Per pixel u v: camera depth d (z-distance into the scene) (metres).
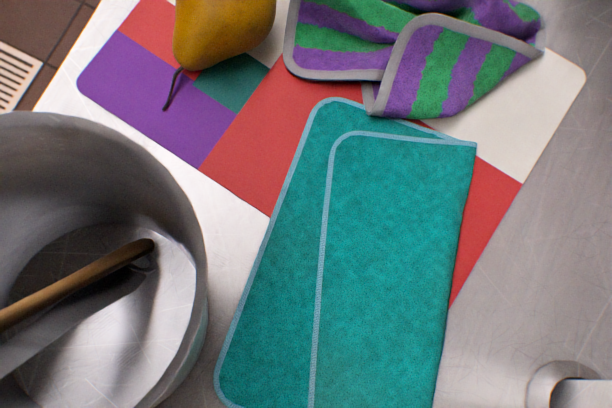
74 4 1.460
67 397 0.405
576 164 0.473
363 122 0.463
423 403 0.411
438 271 0.432
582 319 0.447
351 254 0.438
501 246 0.454
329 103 0.464
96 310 0.351
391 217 0.446
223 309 0.428
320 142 0.457
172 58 0.464
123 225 0.432
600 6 0.504
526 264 0.453
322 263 0.435
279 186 0.449
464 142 0.458
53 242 0.426
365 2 0.451
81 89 0.453
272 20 0.440
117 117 0.452
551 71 0.487
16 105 1.395
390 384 0.417
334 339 0.425
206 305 0.391
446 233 0.438
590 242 0.460
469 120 0.473
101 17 0.468
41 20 1.444
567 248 0.458
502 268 0.451
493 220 0.456
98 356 0.412
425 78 0.457
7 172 0.313
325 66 0.466
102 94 0.453
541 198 0.465
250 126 0.457
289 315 0.428
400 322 0.428
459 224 0.443
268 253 0.437
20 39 1.430
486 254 0.452
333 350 0.423
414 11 0.484
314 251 0.438
